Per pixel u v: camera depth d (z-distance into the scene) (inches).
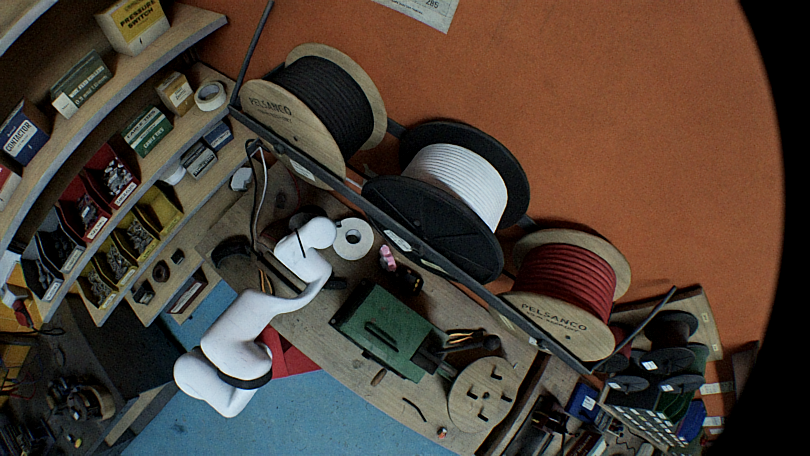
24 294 25.00
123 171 27.83
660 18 3.04
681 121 4.55
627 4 4.11
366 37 16.62
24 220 23.21
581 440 19.26
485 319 36.20
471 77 13.69
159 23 21.12
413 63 15.89
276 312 19.72
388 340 27.12
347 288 39.10
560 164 12.91
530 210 17.58
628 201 9.81
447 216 13.98
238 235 42.59
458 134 15.99
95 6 18.49
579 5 6.11
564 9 6.83
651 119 6.21
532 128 12.96
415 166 17.79
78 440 21.73
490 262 14.10
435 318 36.81
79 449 21.30
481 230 12.52
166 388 52.73
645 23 3.89
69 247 24.01
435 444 49.71
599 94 8.18
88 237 24.12
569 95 9.68
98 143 30.67
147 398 41.74
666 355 6.59
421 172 16.82
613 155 9.36
